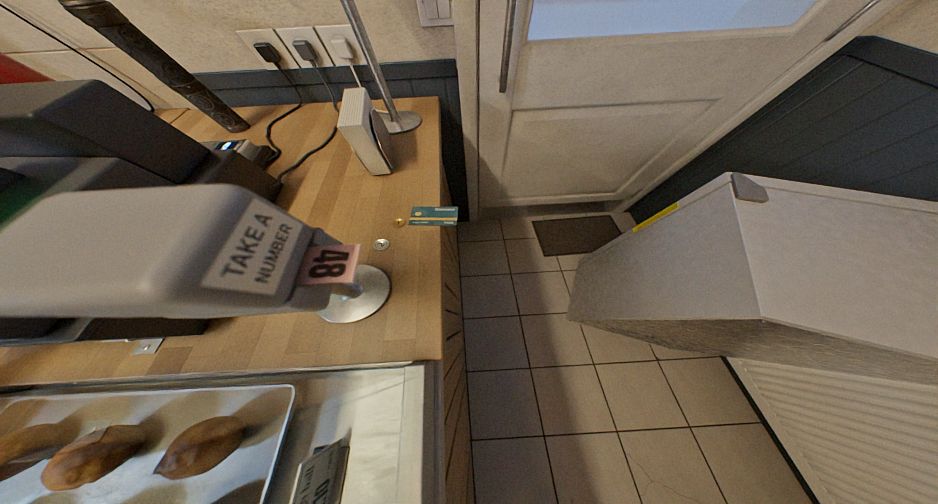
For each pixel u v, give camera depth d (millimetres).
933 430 494
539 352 1035
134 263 93
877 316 334
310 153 494
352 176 452
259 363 269
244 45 512
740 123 815
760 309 345
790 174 734
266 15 466
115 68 541
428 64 566
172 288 93
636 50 569
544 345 1051
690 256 516
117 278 89
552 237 1378
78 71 542
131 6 442
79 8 332
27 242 101
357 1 454
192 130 567
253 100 635
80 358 278
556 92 664
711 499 770
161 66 413
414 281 321
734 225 442
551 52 563
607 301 789
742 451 834
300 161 477
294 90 614
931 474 502
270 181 408
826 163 659
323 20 478
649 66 608
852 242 404
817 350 422
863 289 357
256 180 381
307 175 457
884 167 569
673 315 495
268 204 140
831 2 499
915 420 513
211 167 323
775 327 370
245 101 635
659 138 869
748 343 520
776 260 389
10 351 285
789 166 735
